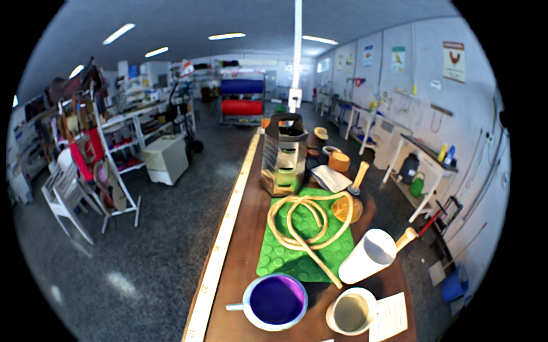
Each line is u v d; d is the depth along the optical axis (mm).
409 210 1308
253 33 3836
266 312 180
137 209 1298
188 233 1190
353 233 325
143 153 1483
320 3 1517
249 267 266
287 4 1790
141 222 1196
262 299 203
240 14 2346
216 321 161
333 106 4724
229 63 7715
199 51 5957
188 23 2445
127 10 908
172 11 1625
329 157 626
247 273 254
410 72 1324
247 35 4054
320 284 225
